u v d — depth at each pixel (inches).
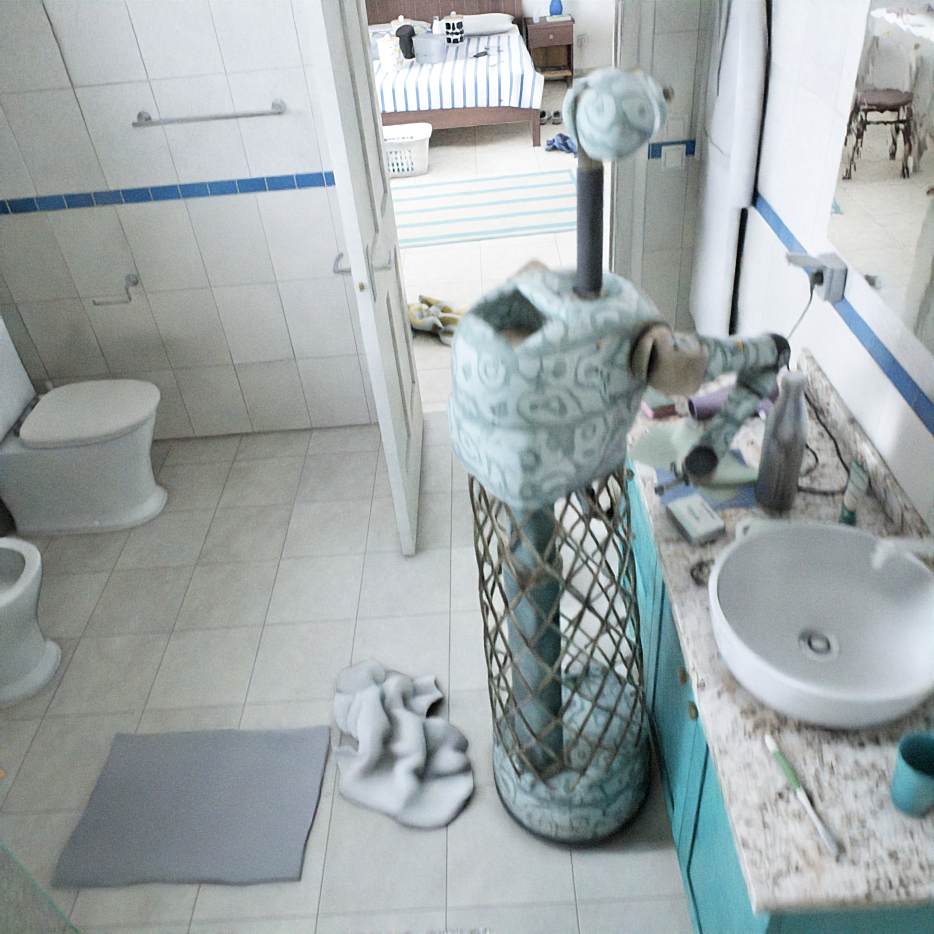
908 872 43.47
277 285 121.19
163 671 98.33
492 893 74.88
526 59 247.47
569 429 49.85
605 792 74.41
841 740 49.79
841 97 69.68
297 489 124.07
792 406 60.67
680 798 68.66
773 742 49.64
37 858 80.99
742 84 86.64
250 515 120.10
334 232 116.38
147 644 101.92
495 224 200.15
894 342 63.50
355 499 121.09
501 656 96.09
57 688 97.58
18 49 101.26
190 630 103.19
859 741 49.64
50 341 126.14
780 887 43.37
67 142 108.14
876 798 46.77
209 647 100.73
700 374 48.09
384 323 100.34
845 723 48.15
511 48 261.47
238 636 101.77
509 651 64.44
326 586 107.39
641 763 76.74
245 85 104.25
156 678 97.58
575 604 101.54
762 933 46.48
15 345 126.45
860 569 57.16
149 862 79.48
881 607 55.98
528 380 47.53
